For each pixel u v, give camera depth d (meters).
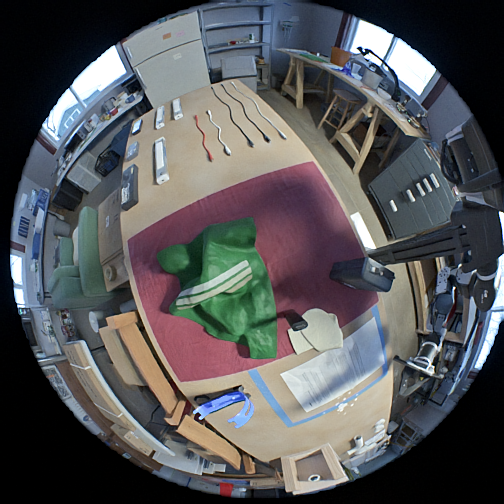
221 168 0.398
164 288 0.340
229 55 0.961
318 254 0.360
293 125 1.484
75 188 1.122
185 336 0.322
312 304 0.340
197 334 0.324
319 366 0.312
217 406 0.256
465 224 0.109
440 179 0.456
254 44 0.715
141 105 1.157
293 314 0.293
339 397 0.288
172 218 0.371
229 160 0.403
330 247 0.363
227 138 0.419
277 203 0.379
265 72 1.456
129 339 0.277
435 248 0.234
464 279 0.146
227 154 0.407
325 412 0.276
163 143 0.402
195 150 0.411
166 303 0.334
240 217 0.372
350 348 0.319
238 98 0.470
